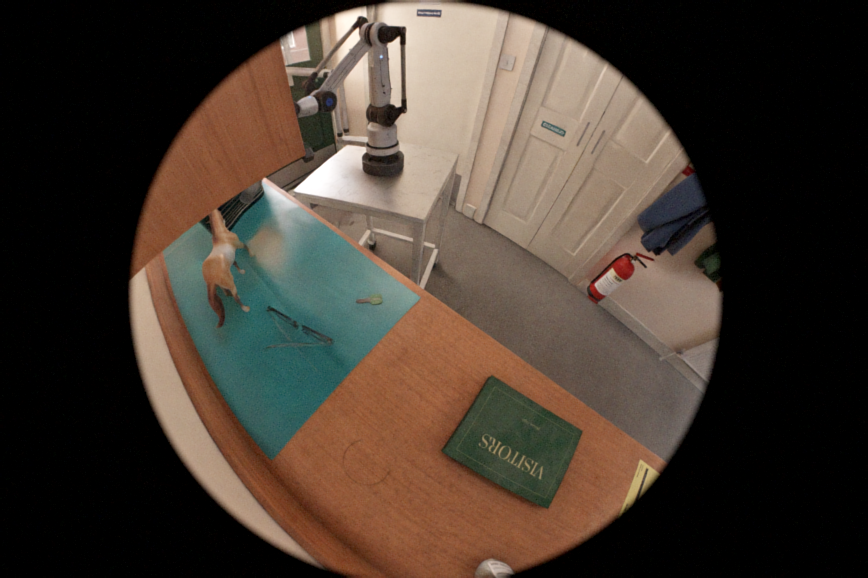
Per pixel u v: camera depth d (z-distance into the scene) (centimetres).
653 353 139.6
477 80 109.2
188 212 6.9
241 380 33.4
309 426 31.7
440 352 40.3
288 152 9.5
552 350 136.8
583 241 139.1
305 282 44.8
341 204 70.3
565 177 118.1
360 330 41.0
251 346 36.8
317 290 44.2
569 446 31.0
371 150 69.4
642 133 73.1
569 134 98.7
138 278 31.2
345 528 24.0
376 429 32.8
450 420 34.5
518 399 35.2
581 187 116.0
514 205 157.5
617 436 33.0
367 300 43.8
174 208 6.3
